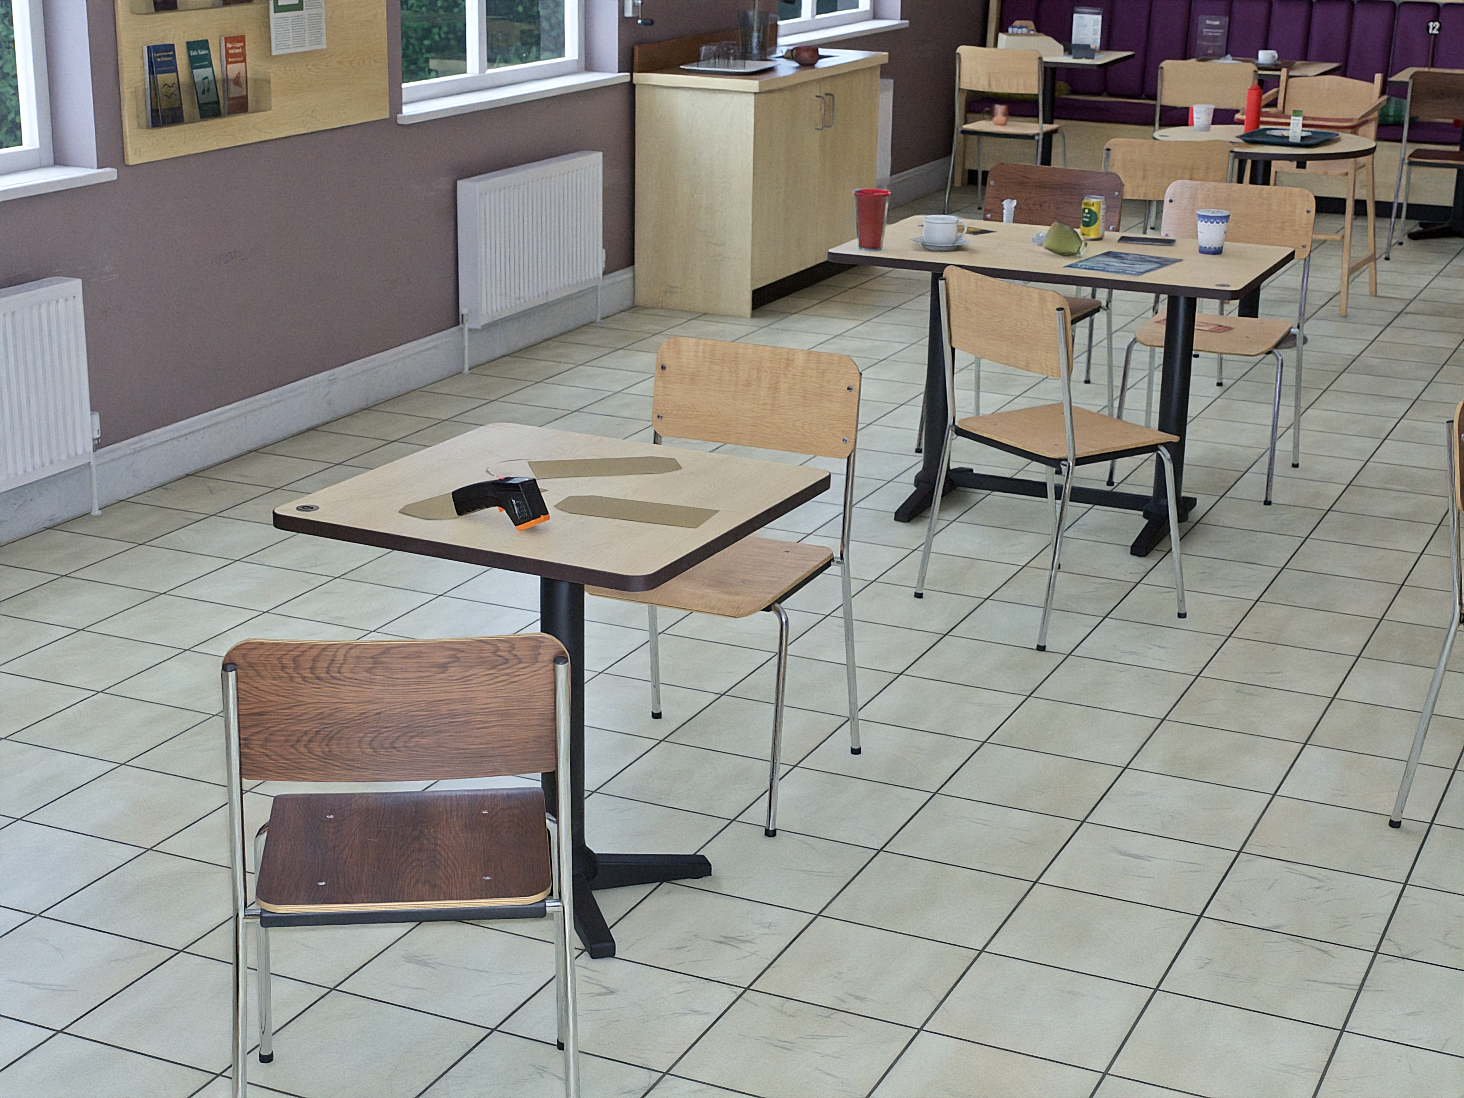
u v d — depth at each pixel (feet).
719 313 29.584
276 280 23.000
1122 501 20.823
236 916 10.055
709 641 17.763
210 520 20.567
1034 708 16.536
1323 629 18.297
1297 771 15.520
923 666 17.321
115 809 14.583
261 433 23.014
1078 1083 11.611
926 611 18.537
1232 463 23.058
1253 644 17.928
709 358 15.270
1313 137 28.193
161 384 21.588
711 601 14.148
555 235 27.482
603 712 16.308
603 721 16.145
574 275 28.022
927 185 39.593
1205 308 30.527
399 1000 12.294
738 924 13.208
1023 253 20.275
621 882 13.585
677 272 29.680
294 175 23.032
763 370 15.145
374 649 9.563
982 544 20.300
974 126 36.622
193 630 17.794
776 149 29.450
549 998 12.342
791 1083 11.556
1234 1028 12.176
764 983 12.543
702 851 14.135
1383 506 21.677
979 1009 12.314
